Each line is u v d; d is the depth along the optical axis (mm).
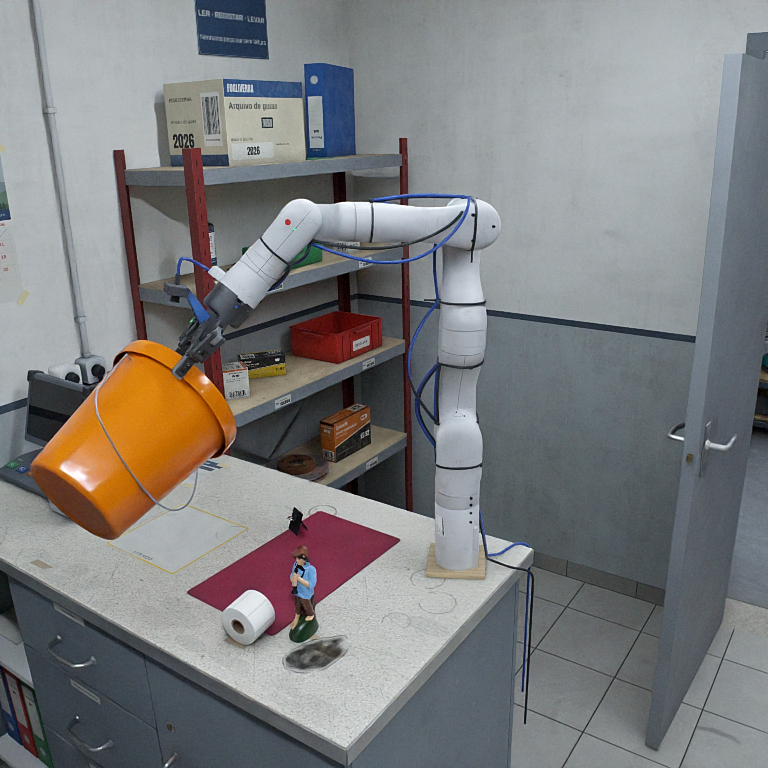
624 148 2562
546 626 2880
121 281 2360
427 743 1402
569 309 2847
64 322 2217
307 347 2937
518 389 3073
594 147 2619
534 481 3154
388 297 3315
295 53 2821
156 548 1685
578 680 2590
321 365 2866
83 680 1620
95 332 2312
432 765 1439
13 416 2131
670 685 2231
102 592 1524
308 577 1342
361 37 3021
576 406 2945
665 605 2117
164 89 2288
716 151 1712
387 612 1444
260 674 1284
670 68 2404
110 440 1159
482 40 2737
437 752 1448
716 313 1828
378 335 3061
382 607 1460
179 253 2532
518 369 3046
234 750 1337
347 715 1188
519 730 2379
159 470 1235
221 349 2769
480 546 1645
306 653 1334
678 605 2096
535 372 3006
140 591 1526
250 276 1251
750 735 2318
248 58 2633
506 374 3085
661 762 2233
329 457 3056
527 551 1639
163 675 1405
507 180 2841
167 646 1359
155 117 2357
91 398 1256
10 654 1993
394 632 1386
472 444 1465
